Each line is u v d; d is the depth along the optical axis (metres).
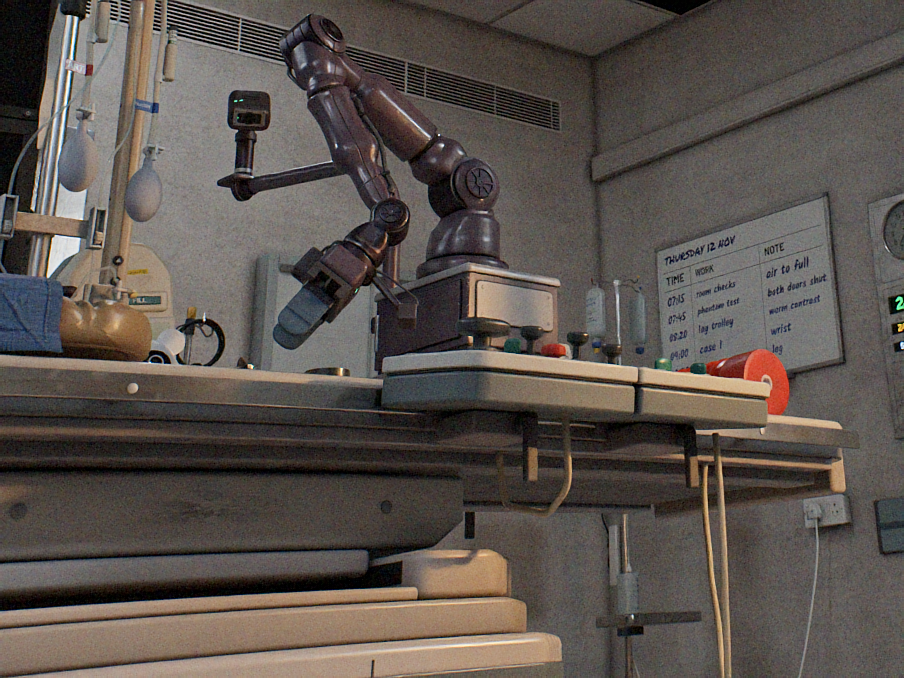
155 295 2.826
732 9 5.586
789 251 5.058
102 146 4.503
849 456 4.682
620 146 5.824
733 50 5.527
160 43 2.171
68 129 3.921
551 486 1.984
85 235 1.957
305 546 1.552
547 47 5.991
